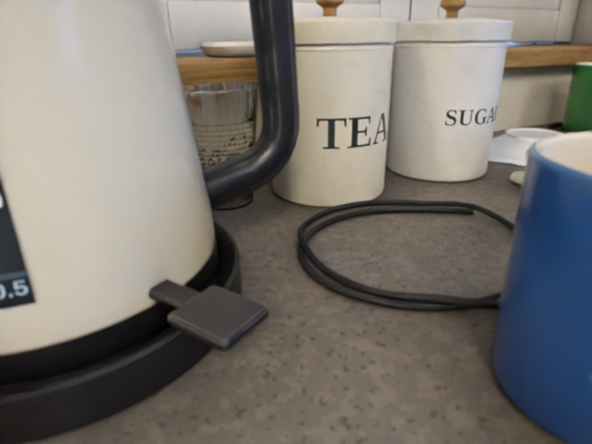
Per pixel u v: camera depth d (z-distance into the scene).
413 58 0.376
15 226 0.132
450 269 0.253
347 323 0.207
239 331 0.142
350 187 0.343
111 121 0.144
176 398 0.165
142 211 0.159
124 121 0.148
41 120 0.129
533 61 0.563
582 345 0.126
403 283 0.240
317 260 0.255
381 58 0.315
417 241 0.289
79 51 0.133
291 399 0.164
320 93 0.311
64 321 0.147
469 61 0.357
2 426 0.140
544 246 0.132
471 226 0.310
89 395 0.148
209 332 0.140
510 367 0.155
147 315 0.167
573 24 0.719
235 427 0.153
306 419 0.155
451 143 0.386
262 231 0.308
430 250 0.276
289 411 0.159
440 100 0.374
